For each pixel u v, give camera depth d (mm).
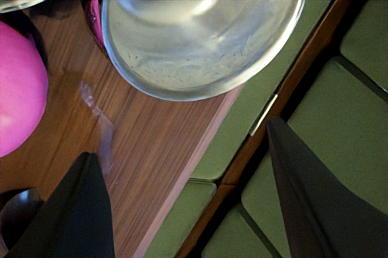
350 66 765
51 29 307
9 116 288
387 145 699
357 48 742
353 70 758
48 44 312
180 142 406
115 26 309
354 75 748
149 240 467
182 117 391
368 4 734
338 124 756
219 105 398
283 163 82
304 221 72
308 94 802
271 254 843
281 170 84
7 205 357
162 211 449
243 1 330
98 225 94
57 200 85
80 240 84
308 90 807
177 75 326
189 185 901
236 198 980
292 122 823
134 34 320
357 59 742
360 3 797
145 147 395
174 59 330
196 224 982
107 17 253
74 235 82
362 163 725
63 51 319
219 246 925
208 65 332
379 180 704
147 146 395
